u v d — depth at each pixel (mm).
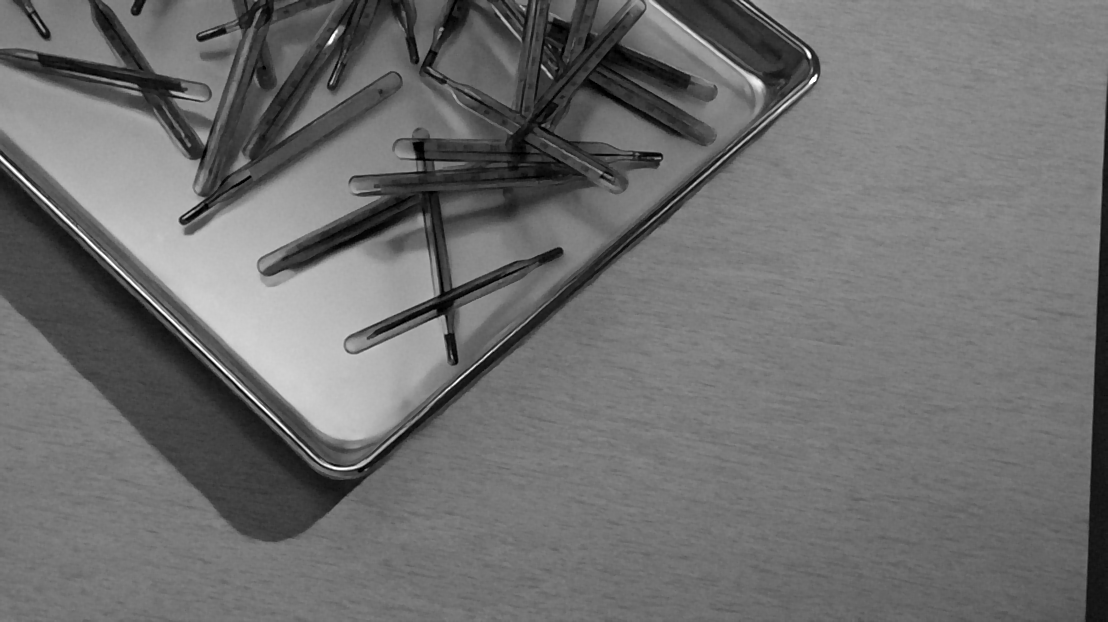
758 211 714
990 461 662
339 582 629
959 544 645
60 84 731
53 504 640
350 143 722
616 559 637
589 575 634
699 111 737
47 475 645
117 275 660
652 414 667
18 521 636
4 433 653
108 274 688
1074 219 717
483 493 648
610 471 654
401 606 625
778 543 642
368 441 655
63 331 675
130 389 664
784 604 631
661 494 650
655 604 629
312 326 679
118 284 686
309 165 716
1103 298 1528
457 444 657
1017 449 665
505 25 756
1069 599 636
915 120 739
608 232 705
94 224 698
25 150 715
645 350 680
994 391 677
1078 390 678
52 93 729
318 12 755
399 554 635
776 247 706
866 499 652
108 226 698
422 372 671
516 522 643
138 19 750
